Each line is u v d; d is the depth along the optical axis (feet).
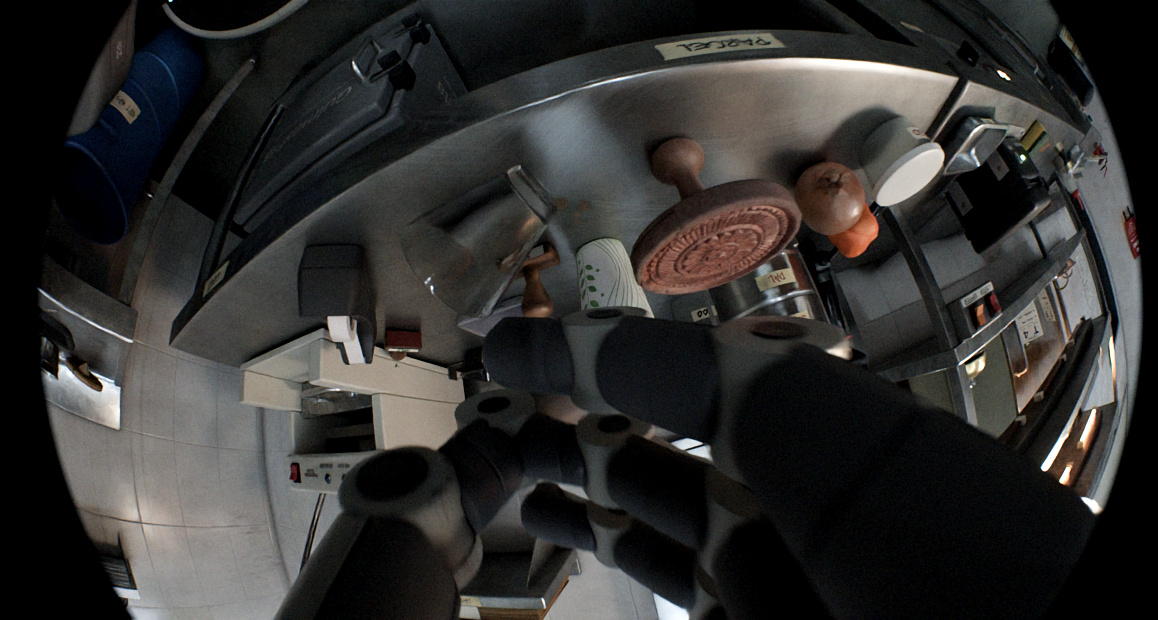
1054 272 0.699
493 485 0.238
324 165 1.228
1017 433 0.840
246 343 1.083
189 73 0.857
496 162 0.687
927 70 0.454
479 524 0.217
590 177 0.807
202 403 1.976
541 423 0.295
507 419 0.288
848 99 0.614
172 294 1.758
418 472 0.192
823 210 0.805
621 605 1.752
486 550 2.040
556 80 0.580
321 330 1.127
